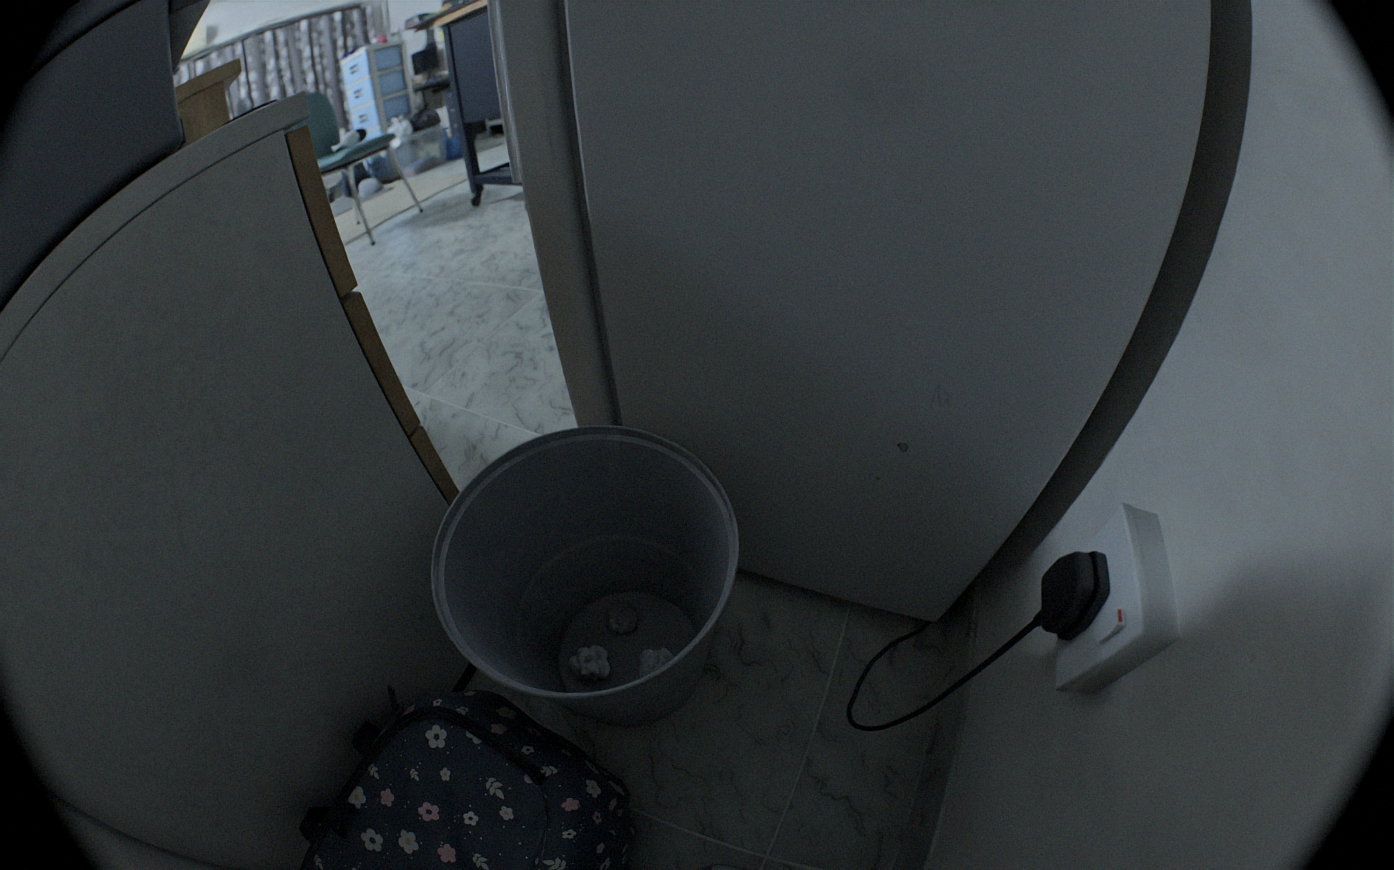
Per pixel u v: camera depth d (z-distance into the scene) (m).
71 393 0.075
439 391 0.901
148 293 0.119
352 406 0.287
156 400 0.137
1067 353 0.242
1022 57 0.151
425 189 2.364
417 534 0.375
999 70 0.162
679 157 0.268
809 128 0.227
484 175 1.769
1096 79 0.136
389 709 0.349
